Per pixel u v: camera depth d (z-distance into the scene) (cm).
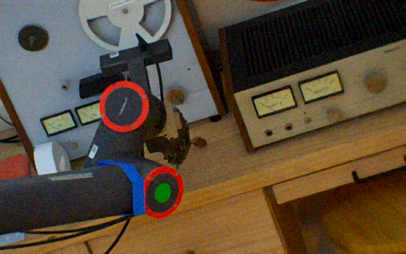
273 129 217.5
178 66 230.4
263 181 215.4
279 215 235.2
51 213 161.2
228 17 254.2
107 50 228.5
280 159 215.1
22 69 230.3
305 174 217.3
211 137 230.9
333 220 246.5
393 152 214.8
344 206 249.4
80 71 230.7
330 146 213.0
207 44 241.0
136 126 178.1
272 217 221.4
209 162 223.0
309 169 214.3
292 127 216.9
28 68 230.2
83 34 226.7
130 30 224.2
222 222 221.5
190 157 227.1
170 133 195.4
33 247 222.1
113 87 179.6
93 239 223.1
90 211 165.4
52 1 223.2
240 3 252.6
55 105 234.3
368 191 251.0
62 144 238.8
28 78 231.3
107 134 179.6
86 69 230.4
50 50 228.3
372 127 213.5
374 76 210.4
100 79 228.7
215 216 220.8
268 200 221.7
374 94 214.1
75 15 224.7
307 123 216.5
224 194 216.7
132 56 196.4
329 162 213.6
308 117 216.2
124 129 178.5
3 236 226.1
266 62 220.1
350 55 211.0
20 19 225.0
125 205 168.9
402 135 211.0
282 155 216.1
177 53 229.0
